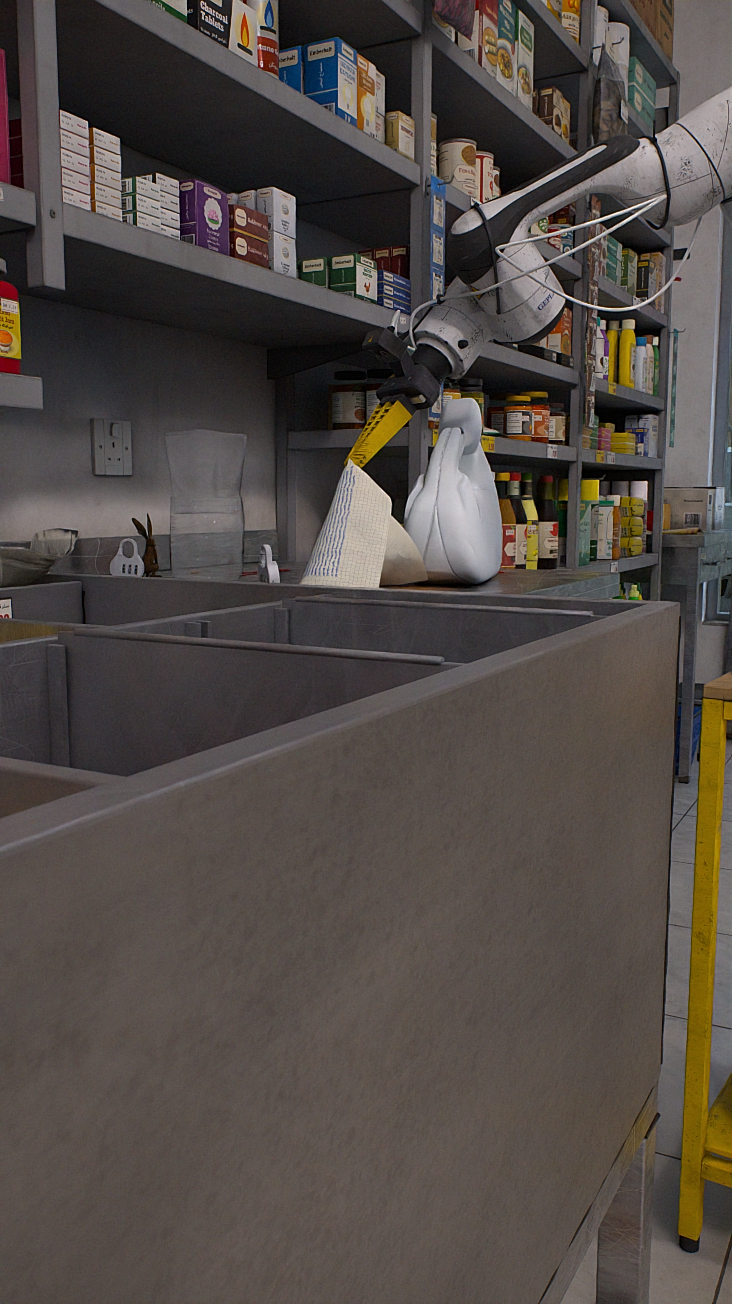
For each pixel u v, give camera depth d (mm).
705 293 4326
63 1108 284
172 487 1859
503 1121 589
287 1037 381
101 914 290
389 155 1799
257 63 1475
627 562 3252
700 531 3664
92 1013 291
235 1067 353
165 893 314
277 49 1513
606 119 2579
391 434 1395
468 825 514
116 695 671
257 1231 373
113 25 1257
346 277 1758
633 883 804
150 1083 315
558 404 2667
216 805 333
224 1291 357
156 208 1316
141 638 655
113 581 1127
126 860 298
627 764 764
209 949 336
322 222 2156
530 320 1363
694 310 4354
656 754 837
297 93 1550
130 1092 308
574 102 2854
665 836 881
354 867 416
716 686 1303
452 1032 516
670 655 852
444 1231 524
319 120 1606
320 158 1749
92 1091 293
